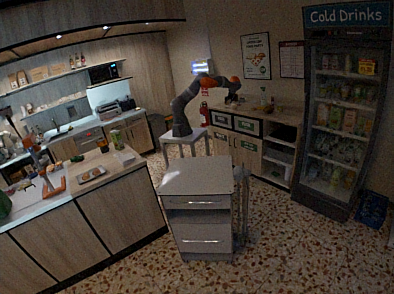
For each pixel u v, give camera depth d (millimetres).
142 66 3486
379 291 830
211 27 2562
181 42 3261
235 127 2316
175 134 2158
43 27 1715
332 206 1489
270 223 1740
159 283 1343
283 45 1851
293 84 1991
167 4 2596
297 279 1165
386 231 1229
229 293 1194
